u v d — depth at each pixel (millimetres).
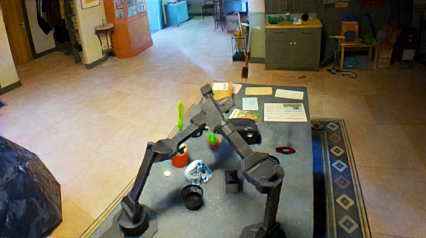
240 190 800
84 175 1722
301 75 2968
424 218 649
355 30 2649
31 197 1131
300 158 886
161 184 911
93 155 2007
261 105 1439
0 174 1105
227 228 625
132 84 3646
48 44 5858
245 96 1600
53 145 2157
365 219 820
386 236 672
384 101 1819
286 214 618
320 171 1331
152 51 5216
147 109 2846
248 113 1380
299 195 684
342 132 1653
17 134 2322
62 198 1436
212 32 6080
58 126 2537
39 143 2178
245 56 3890
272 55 3296
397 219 726
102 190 1546
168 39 6015
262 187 460
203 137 1232
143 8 5662
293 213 612
